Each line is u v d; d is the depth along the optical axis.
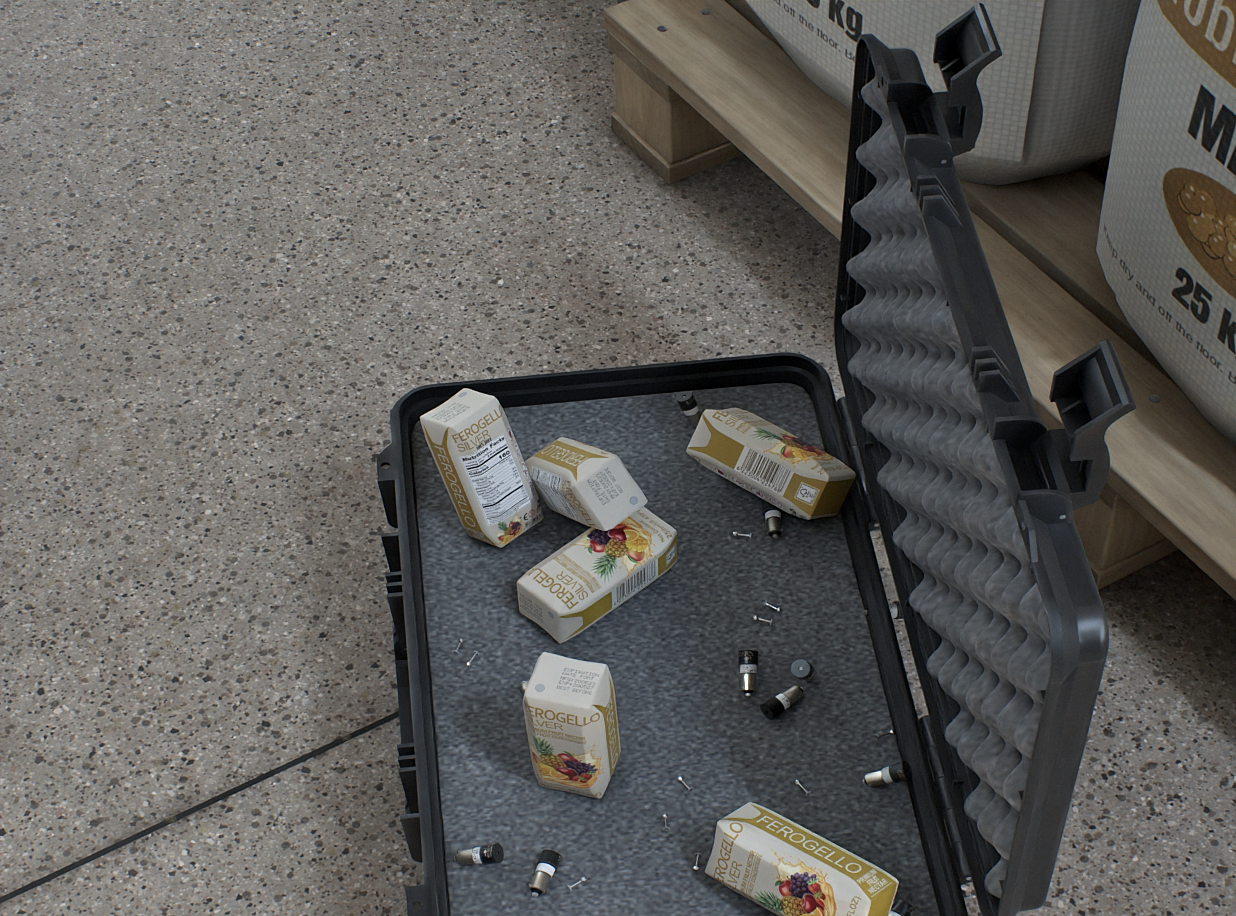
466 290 1.890
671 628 1.486
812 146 1.803
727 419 1.540
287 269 1.911
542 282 1.895
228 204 1.968
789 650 1.473
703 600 1.502
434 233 1.938
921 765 1.384
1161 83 1.449
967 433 1.288
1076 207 1.749
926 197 1.273
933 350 1.364
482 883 1.360
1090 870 1.506
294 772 1.570
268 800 1.555
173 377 1.828
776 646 1.475
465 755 1.422
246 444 1.778
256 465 1.763
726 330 1.853
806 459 1.513
